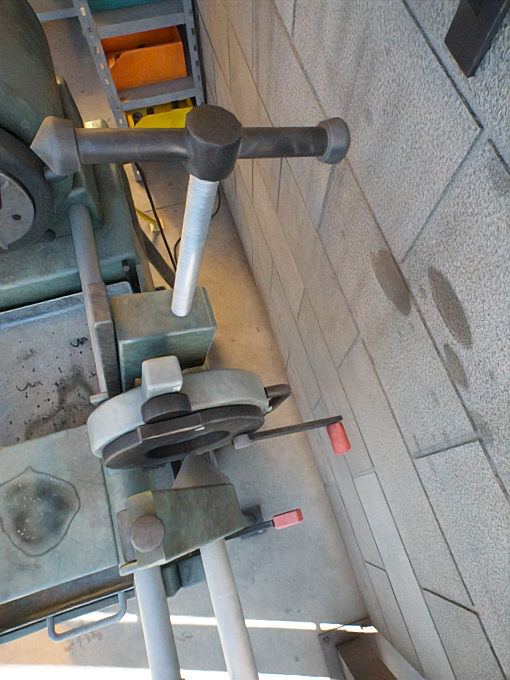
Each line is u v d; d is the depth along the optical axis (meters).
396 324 0.556
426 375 0.514
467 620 0.592
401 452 0.658
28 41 0.599
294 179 0.810
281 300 1.238
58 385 0.757
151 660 0.482
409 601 0.826
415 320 0.504
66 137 0.157
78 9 1.195
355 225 0.597
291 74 0.673
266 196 1.073
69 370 0.767
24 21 0.613
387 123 0.448
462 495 0.507
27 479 0.547
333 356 0.875
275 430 0.444
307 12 0.564
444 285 0.428
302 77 0.633
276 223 1.048
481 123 0.329
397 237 0.492
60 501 0.537
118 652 1.219
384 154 0.470
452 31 0.319
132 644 1.225
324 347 0.925
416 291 0.484
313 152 0.198
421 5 0.355
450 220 0.391
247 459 1.407
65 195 0.670
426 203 0.419
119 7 1.273
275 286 1.269
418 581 0.753
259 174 1.082
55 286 0.762
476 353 0.407
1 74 0.517
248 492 1.371
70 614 0.640
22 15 0.615
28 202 0.584
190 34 1.333
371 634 1.231
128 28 1.273
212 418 0.339
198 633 1.235
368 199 0.537
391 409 0.657
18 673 1.203
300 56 0.624
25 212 0.598
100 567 0.513
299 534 1.329
